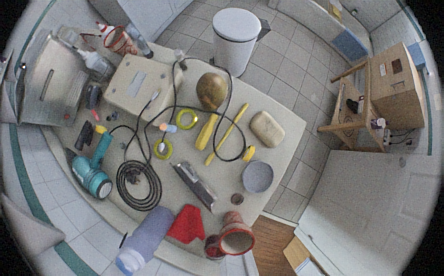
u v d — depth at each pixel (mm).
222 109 371
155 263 258
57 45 154
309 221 1070
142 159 366
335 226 737
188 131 369
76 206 238
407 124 358
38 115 179
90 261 135
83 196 282
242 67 1105
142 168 360
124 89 312
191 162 366
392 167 420
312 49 1305
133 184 364
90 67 286
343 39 1040
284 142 368
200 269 298
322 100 1281
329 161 1204
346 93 1067
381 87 498
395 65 395
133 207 358
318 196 1140
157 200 362
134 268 141
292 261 978
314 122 1273
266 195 363
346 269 366
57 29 379
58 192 212
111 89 312
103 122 370
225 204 362
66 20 411
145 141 368
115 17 758
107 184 323
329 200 972
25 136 177
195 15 1316
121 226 299
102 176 315
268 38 1304
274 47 1300
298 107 1278
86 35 385
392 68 364
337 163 1070
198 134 369
